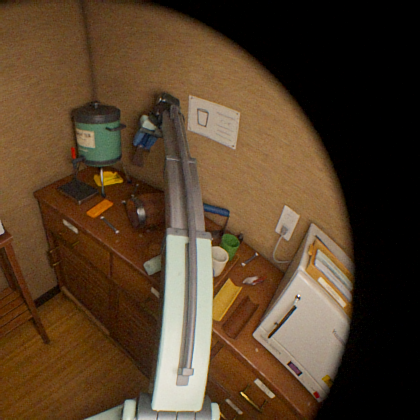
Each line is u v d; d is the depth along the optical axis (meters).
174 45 0.567
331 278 0.338
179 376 0.377
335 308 0.314
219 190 0.859
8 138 0.984
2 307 1.404
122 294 1.078
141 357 1.282
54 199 1.154
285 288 0.470
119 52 0.769
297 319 0.433
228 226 0.914
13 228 1.301
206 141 0.775
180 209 0.488
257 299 0.696
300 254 0.472
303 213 0.565
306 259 0.410
